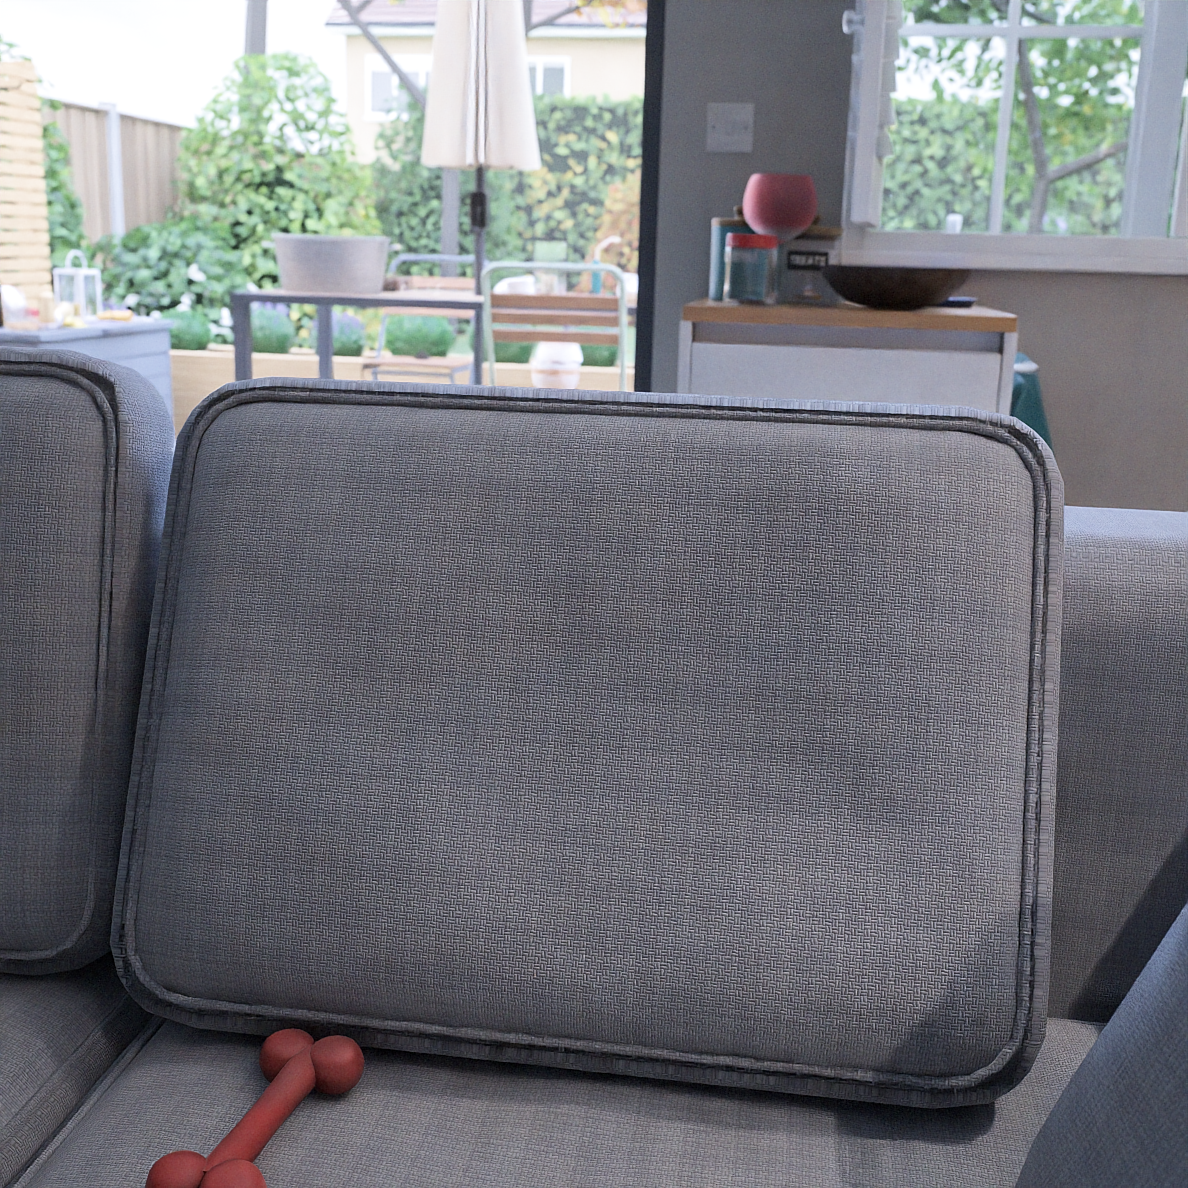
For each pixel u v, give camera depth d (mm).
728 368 2330
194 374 6487
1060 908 931
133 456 876
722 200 2693
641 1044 787
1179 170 2580
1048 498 808
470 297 4868
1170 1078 510
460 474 825
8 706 861
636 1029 777
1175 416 2662
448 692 802
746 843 776
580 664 800
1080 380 2672
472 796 793
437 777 794
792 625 786
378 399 867
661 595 797
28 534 856
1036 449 819
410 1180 726
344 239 4752
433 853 786
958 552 783
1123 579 886
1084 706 897
